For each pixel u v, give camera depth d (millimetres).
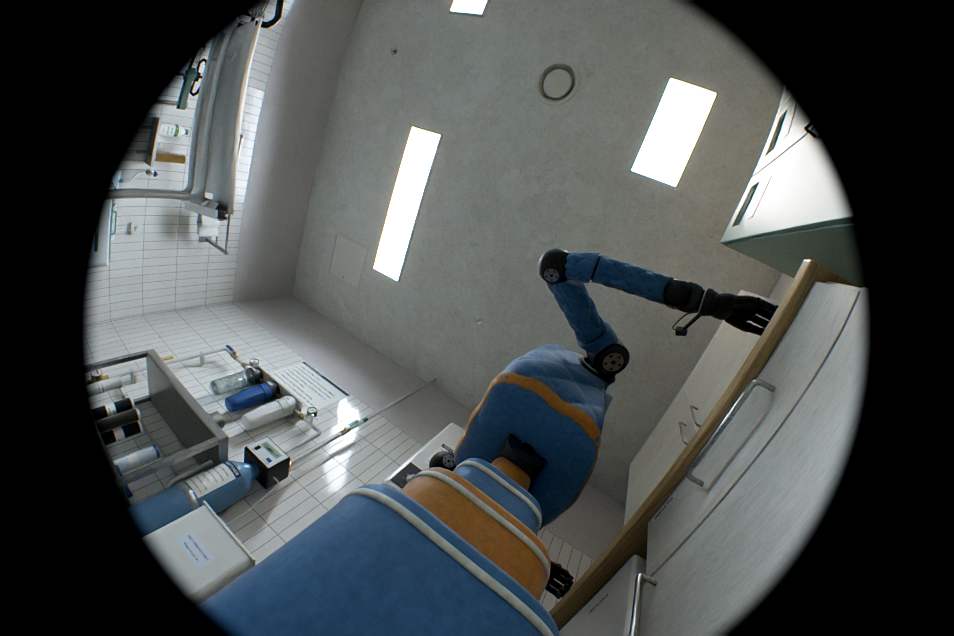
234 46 1071
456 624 301
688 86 1845
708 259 2018
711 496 496
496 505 504
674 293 765
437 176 2714
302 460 1916
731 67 1721
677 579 449
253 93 2403
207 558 983
